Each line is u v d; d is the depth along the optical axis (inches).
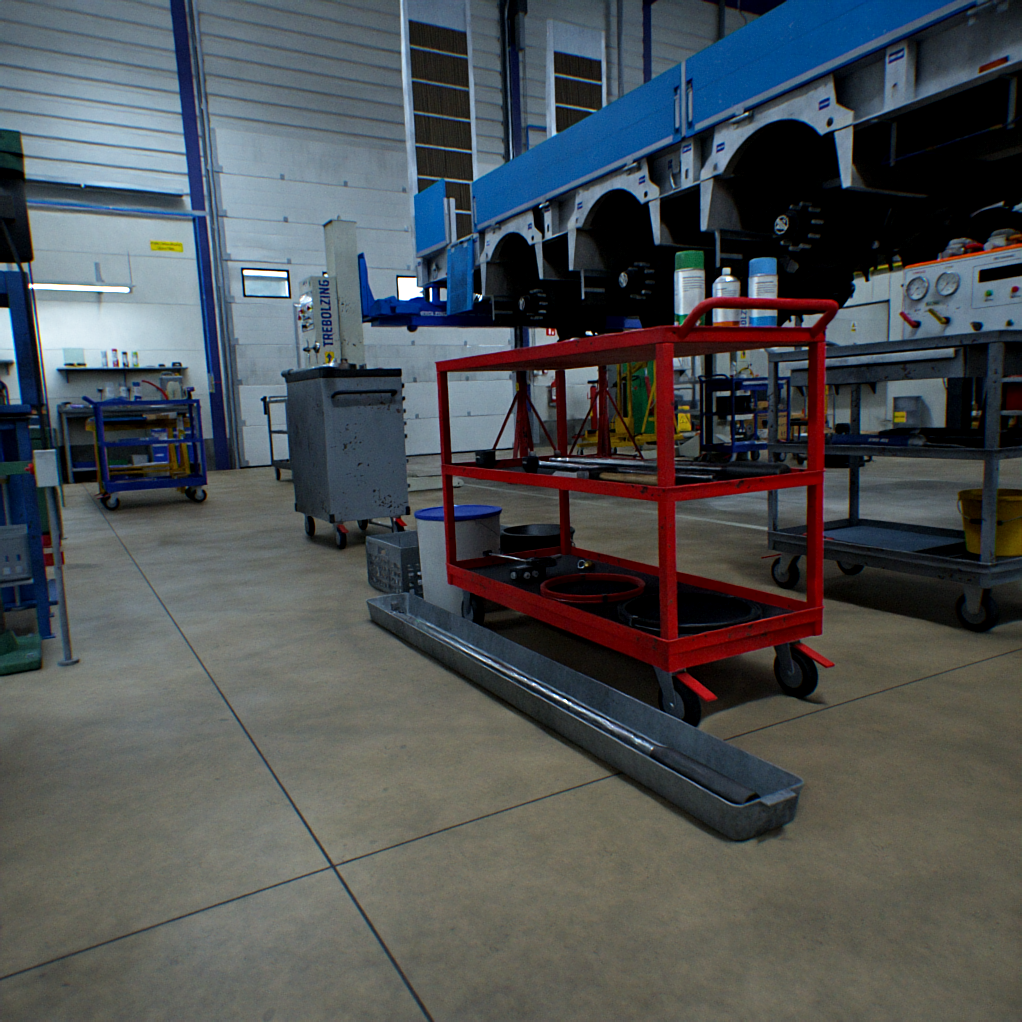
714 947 44.84
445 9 321.35
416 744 72.82
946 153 162.06
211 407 442.82
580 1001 41.25
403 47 315.80
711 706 78.94
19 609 131.61
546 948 45.22
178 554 179.01
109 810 63.41
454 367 101.13
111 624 120.43
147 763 71.56
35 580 113.06
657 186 201.34
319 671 94.37
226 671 95.94
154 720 81.56
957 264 106.51
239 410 447.77
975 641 96.16
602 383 335.49
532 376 536.30
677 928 46.49
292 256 454.49
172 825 60.58
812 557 78.90
